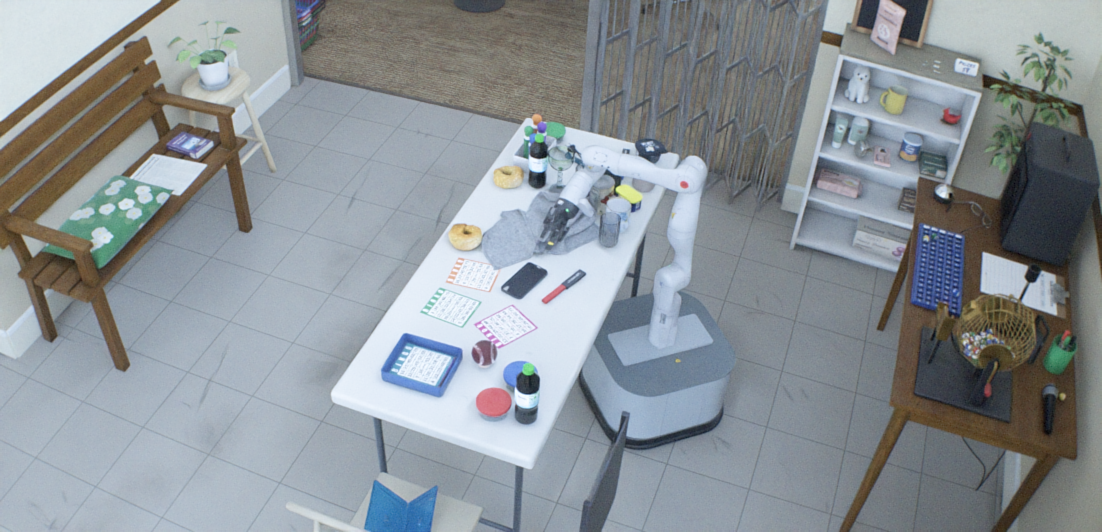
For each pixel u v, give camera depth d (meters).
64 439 3.429
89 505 3.226
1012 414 2.628
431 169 4.642
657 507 3.288
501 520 3.243
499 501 3.298
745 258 4.223
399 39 5.565
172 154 3.946
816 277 4.144
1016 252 3.132
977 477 3.372
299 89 5.161
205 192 4.500
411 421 2.598
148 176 3.835
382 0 5.935
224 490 3.298
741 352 3.816
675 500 3.310
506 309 2.902
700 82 5.284
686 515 3.265
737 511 3.277
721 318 3.951
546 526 3.229
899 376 2.732
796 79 3.985
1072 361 2.782
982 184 3.971
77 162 3.618
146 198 3.575
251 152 4.410
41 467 3.332
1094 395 2.647
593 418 3.567
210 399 3.592
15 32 3.200
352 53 5.444
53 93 3.491
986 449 3.466
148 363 3.714
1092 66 3.403
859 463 3.425
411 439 3.482
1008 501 3.213
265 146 4.493
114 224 3.453
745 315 3.967
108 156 3.936
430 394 2.652
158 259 4.155
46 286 3.376
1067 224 2.973
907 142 3.814
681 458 3.440
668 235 3.094
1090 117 3.377
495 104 5.065
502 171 3.343
